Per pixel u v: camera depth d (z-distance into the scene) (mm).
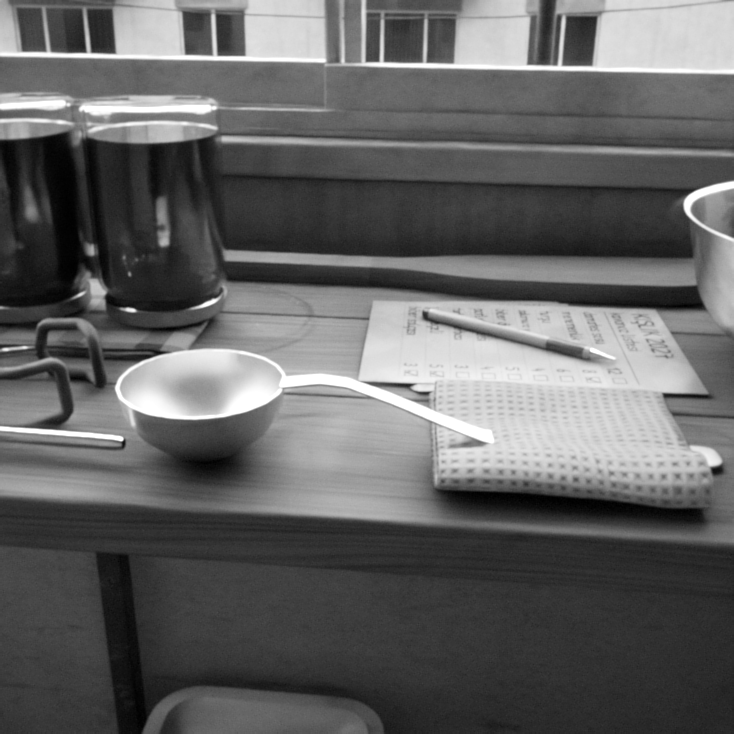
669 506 425
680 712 976
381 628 974
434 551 430
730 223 637
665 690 967
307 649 996
